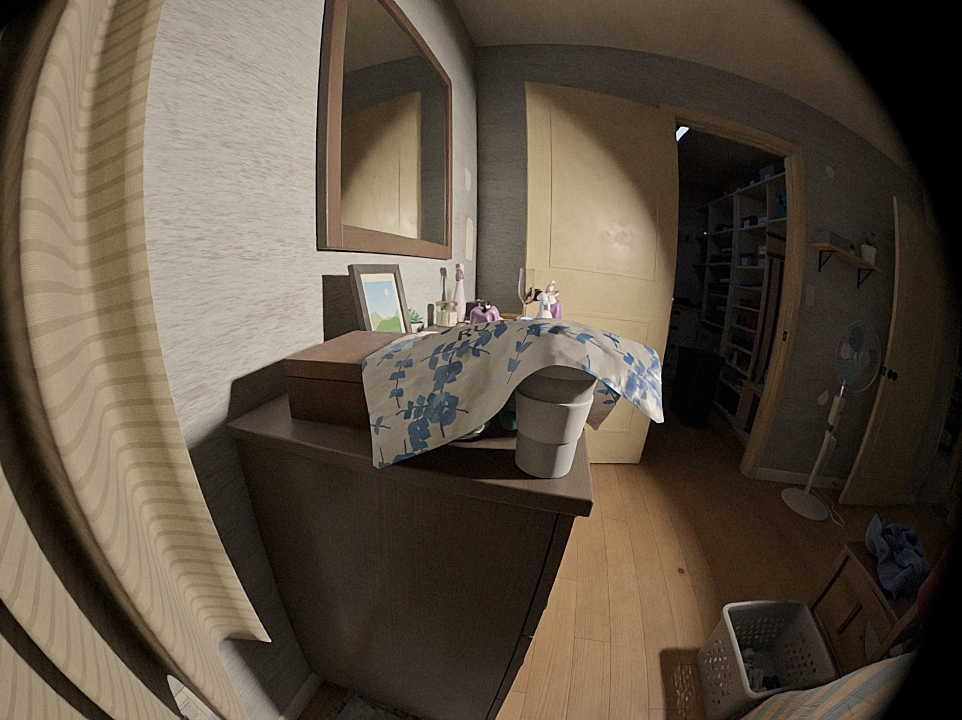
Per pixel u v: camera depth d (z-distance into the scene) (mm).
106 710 132
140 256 204
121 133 163
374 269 672
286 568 562
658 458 1933
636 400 246
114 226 194
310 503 466
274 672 614
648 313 1554
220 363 452
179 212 334
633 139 1228
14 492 139
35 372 109
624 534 1344
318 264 623
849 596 621
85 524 144
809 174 867
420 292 1137
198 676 209
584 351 256
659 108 1164
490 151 1615
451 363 349
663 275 1467
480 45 1342
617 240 1446
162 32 195
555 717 680
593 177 1346
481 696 514
